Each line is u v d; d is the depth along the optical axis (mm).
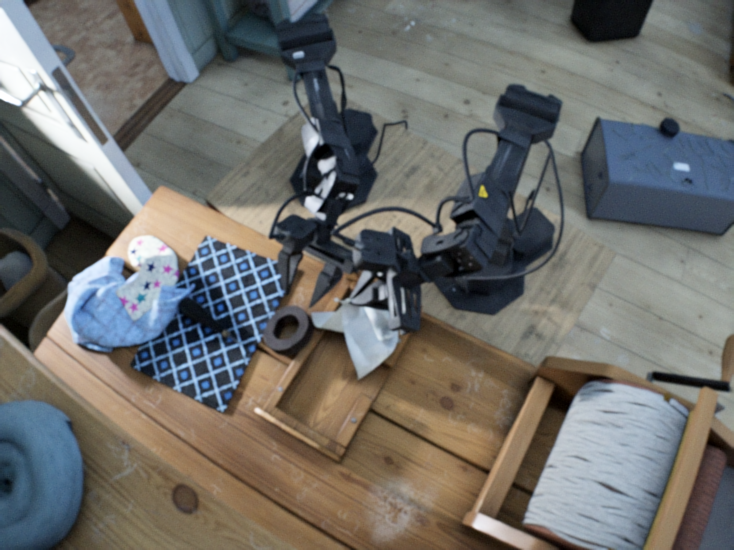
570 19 2344
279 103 2169
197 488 356
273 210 1226
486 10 2393
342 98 989
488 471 761
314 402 817
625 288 1680
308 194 787
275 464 784
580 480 558
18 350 410
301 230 711
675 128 1622
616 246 1755
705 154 1611
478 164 1950
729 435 608
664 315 1625
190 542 335
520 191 1883
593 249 1124
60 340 903
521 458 707
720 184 1554
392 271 670
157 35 2027
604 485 542
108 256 982
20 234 1393
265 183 1265
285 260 812
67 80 862
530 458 761
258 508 754
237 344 874
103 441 371
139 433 817
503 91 2122
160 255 933
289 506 754
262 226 1208
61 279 1517
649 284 1680
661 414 559
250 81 2250
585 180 1874
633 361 1565
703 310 1620
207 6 2031
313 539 729
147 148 2114
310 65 834
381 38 2326
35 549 309
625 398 587
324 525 738
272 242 966
